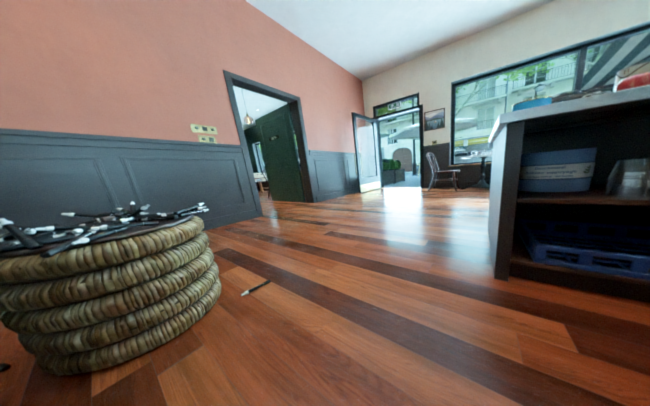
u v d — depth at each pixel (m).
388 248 1.096
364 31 2.725
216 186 1.951
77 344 0.444
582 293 0.620
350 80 3.840
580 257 0.594
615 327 0.491
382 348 0.486
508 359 0.434
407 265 0.888
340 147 3.660
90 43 1.292
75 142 1.253
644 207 0.737
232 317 0.642
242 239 1.492
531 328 0.508
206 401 0.400
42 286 0.410
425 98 3.583
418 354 0.463
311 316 0.617
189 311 0.601
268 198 4.482
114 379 0.463
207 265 0.676
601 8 2.274
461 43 3.085
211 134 1.895
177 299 0.568
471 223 1.422
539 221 0.897
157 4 1.546
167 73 1.613
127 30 1.423
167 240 0.540
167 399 0.410
